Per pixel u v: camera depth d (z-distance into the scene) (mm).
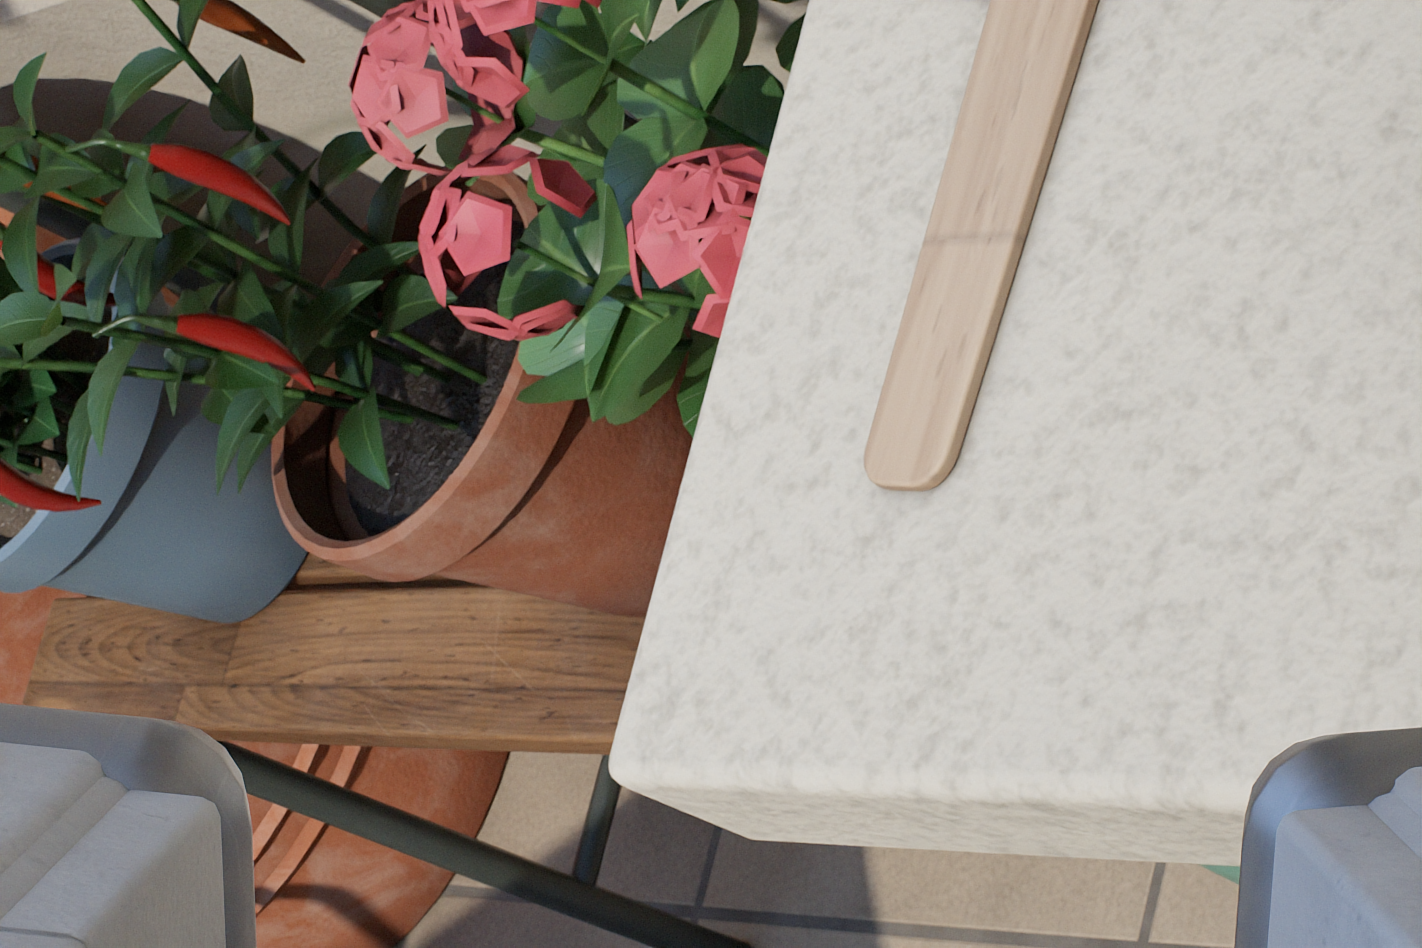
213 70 1927
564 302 840
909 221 517
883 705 481
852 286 522
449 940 2007
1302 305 448
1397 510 422
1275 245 456
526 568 1177
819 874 1786
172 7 1847
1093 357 475
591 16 872
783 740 495
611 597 1210
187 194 1124
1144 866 1615
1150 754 439
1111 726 446
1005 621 469
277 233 1123
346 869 1970
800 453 516
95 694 1522
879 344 512
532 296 874
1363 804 139
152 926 131
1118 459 464
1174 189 475
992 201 499
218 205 1084
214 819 138
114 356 1076
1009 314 492
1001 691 464
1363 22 458
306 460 1219
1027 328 488
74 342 1421
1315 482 435
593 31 871
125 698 1500
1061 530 467
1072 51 499
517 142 1916
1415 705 409
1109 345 473
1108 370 472
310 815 1627
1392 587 418
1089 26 501
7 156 1095
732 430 531
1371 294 439
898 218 519
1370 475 428
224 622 1451
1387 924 128
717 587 519
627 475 1166
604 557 1184
